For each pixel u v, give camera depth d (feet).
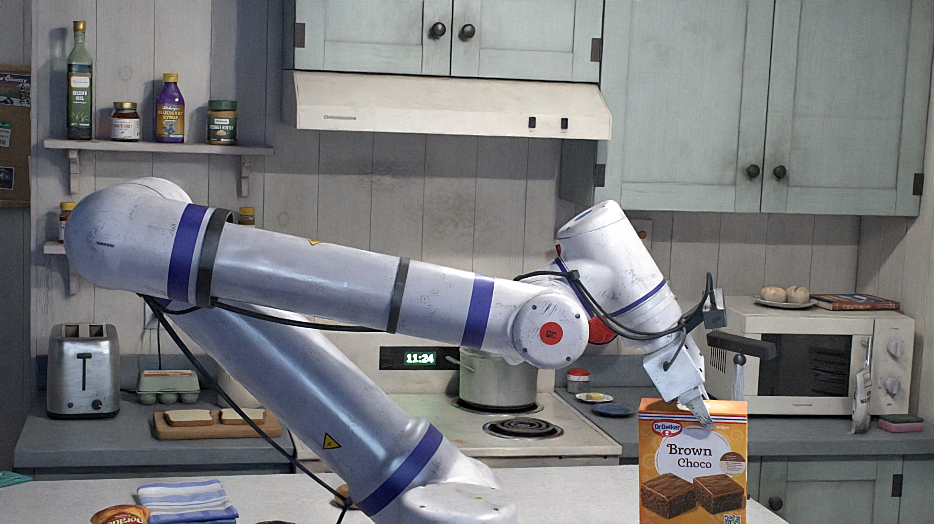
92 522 8.444
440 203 12.530
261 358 6.374
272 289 5.926
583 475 10.215
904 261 12.604
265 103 12.101
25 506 8.965
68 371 10.906
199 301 5.950
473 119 11.015
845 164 12.178
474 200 12.591
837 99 12.085
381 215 12.434
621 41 11.592
